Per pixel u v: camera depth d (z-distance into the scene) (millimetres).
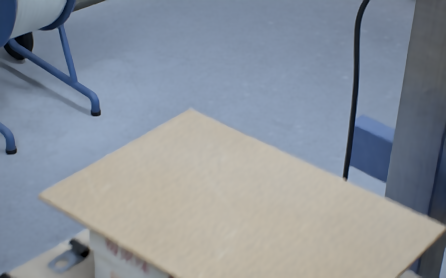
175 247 688
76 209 723
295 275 667
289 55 2793
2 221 2045
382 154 1240
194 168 778
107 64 2694
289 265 676
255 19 3001
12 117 2420
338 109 2529
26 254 1953
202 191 751
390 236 711
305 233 710
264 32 2921
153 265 674
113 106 2491
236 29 2931
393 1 3174
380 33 2952
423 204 1014
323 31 2946
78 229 2033
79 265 815
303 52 2814
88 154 2287
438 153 975
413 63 955
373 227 720
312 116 2491
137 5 3055
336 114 2505
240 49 2813
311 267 676
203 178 767
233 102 2537
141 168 775
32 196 2129
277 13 3048
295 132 2417
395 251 696
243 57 2769
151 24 2936
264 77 2667
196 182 761
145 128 2402
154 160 786
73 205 727
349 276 669
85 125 2402
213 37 2875
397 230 718
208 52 2787
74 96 2527
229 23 2967
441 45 924
